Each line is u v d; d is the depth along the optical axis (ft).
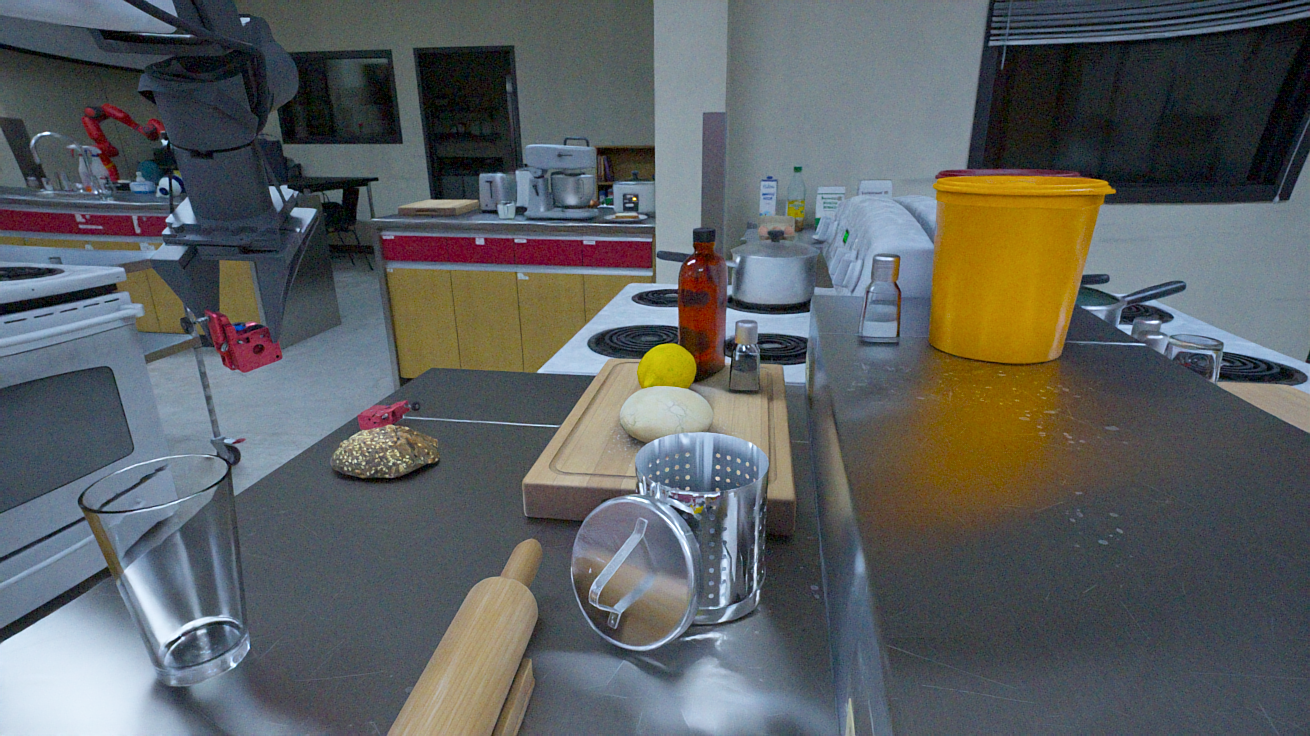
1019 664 1.045
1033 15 9.287
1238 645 1.091
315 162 25.768
